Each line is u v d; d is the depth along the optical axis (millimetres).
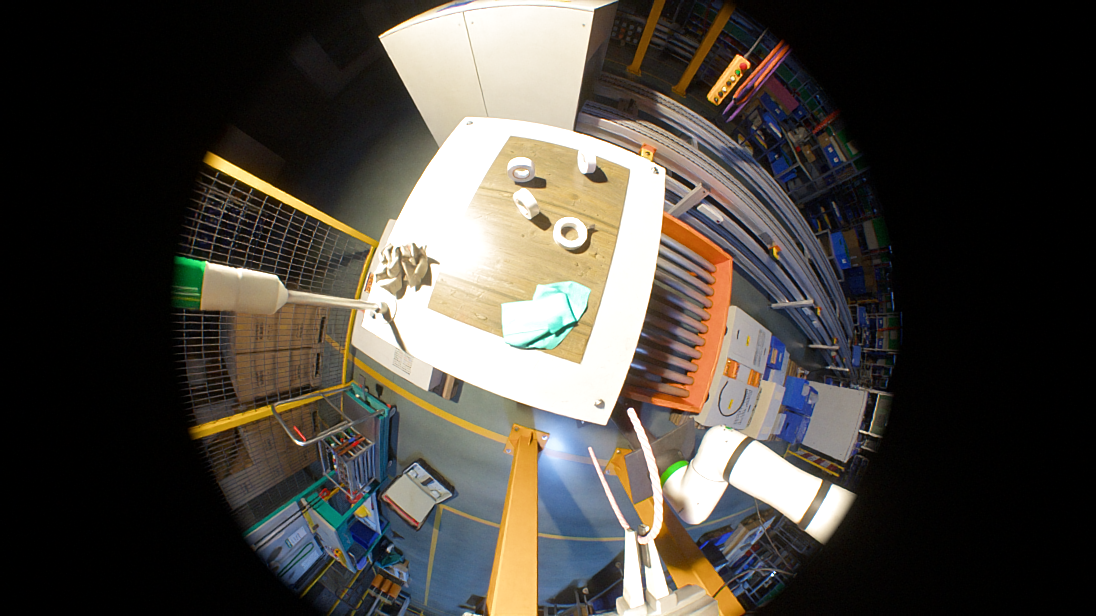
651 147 749
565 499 1333
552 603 1190
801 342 1364
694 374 1090
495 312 349
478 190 359
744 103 290
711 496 241
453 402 1378
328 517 521
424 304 353
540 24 233
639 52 1147
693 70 1003
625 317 350
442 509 1324
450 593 1196
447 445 1361
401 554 1256
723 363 1074
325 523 448
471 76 501
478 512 1326
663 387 1061
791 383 1111
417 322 351
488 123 372
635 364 1068
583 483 1341
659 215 359
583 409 344
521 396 345
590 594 1085
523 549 425
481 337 350
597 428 1365
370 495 1000
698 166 697
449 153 368
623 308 351
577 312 345
